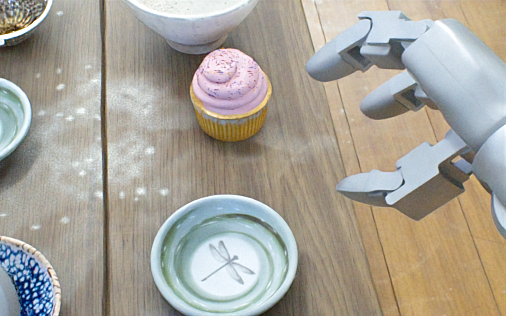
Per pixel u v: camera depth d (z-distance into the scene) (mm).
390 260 1451
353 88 1732
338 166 575
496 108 384
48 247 529
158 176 568
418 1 1923
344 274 517
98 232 537
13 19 672
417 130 1655
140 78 631
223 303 492
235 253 517
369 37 456
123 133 594
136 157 579
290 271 492
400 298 1401
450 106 397
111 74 634
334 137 593
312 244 532
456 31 410
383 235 1486
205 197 528
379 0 1924
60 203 552
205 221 529
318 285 512
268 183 565
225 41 660
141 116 605
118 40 660
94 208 550
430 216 1515
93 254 526
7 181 564
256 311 474
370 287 511
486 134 384
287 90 624
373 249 1466
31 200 554
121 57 647
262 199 556
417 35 426
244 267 510
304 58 648
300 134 595
